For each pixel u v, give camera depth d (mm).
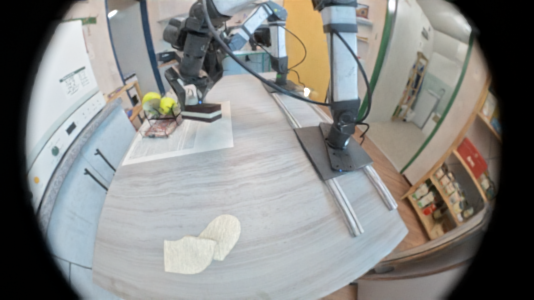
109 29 419
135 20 875
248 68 157
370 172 306
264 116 520
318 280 157
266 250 207
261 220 251
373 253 172
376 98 1477
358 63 154
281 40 515
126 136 471
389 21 692
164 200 265
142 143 410
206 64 383
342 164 306
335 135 324
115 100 373
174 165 344
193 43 216
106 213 196
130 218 211
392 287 207
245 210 266
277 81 684
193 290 136
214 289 145
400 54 988
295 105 592
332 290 138
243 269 179
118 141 409
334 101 248
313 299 131
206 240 203
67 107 124
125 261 132
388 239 184
